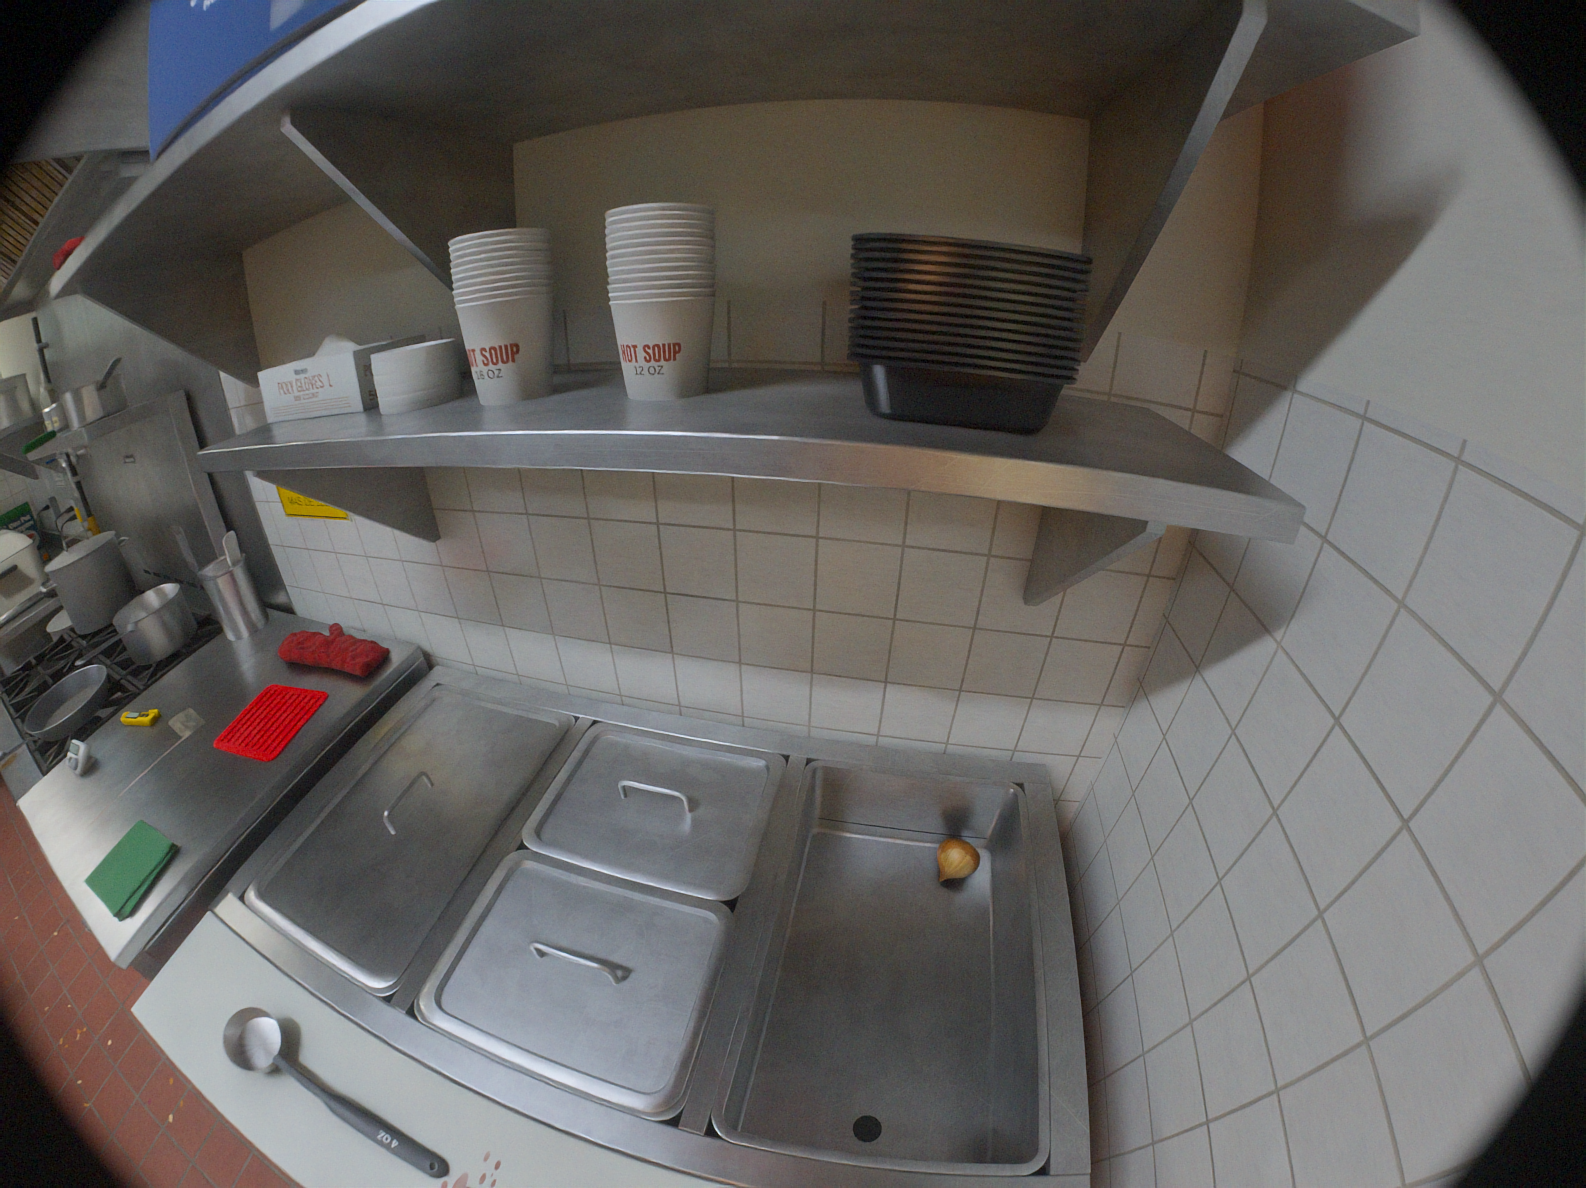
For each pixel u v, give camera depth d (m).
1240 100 0.266
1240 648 0.481
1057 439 0.371
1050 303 0.308
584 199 0.559
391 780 0.751
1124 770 0.722
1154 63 0.258
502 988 0.503
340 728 0.797
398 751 0.807
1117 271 0.395
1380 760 0.266
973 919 0.748
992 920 0.743
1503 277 0.144
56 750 0.572
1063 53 0.285
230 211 0.429
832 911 0.772
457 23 0.226
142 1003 0.331
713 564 0.781
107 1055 0.584
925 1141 0.474
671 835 0.715
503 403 0.483
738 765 0.831
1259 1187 0.204
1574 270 0.091
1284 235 0.372
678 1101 0.415
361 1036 0.413
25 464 1.277
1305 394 0.379
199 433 0.883
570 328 0.647
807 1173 0.356
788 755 0.848
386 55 0.237
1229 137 0.377
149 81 0.204
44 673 0.753
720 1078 0.439
